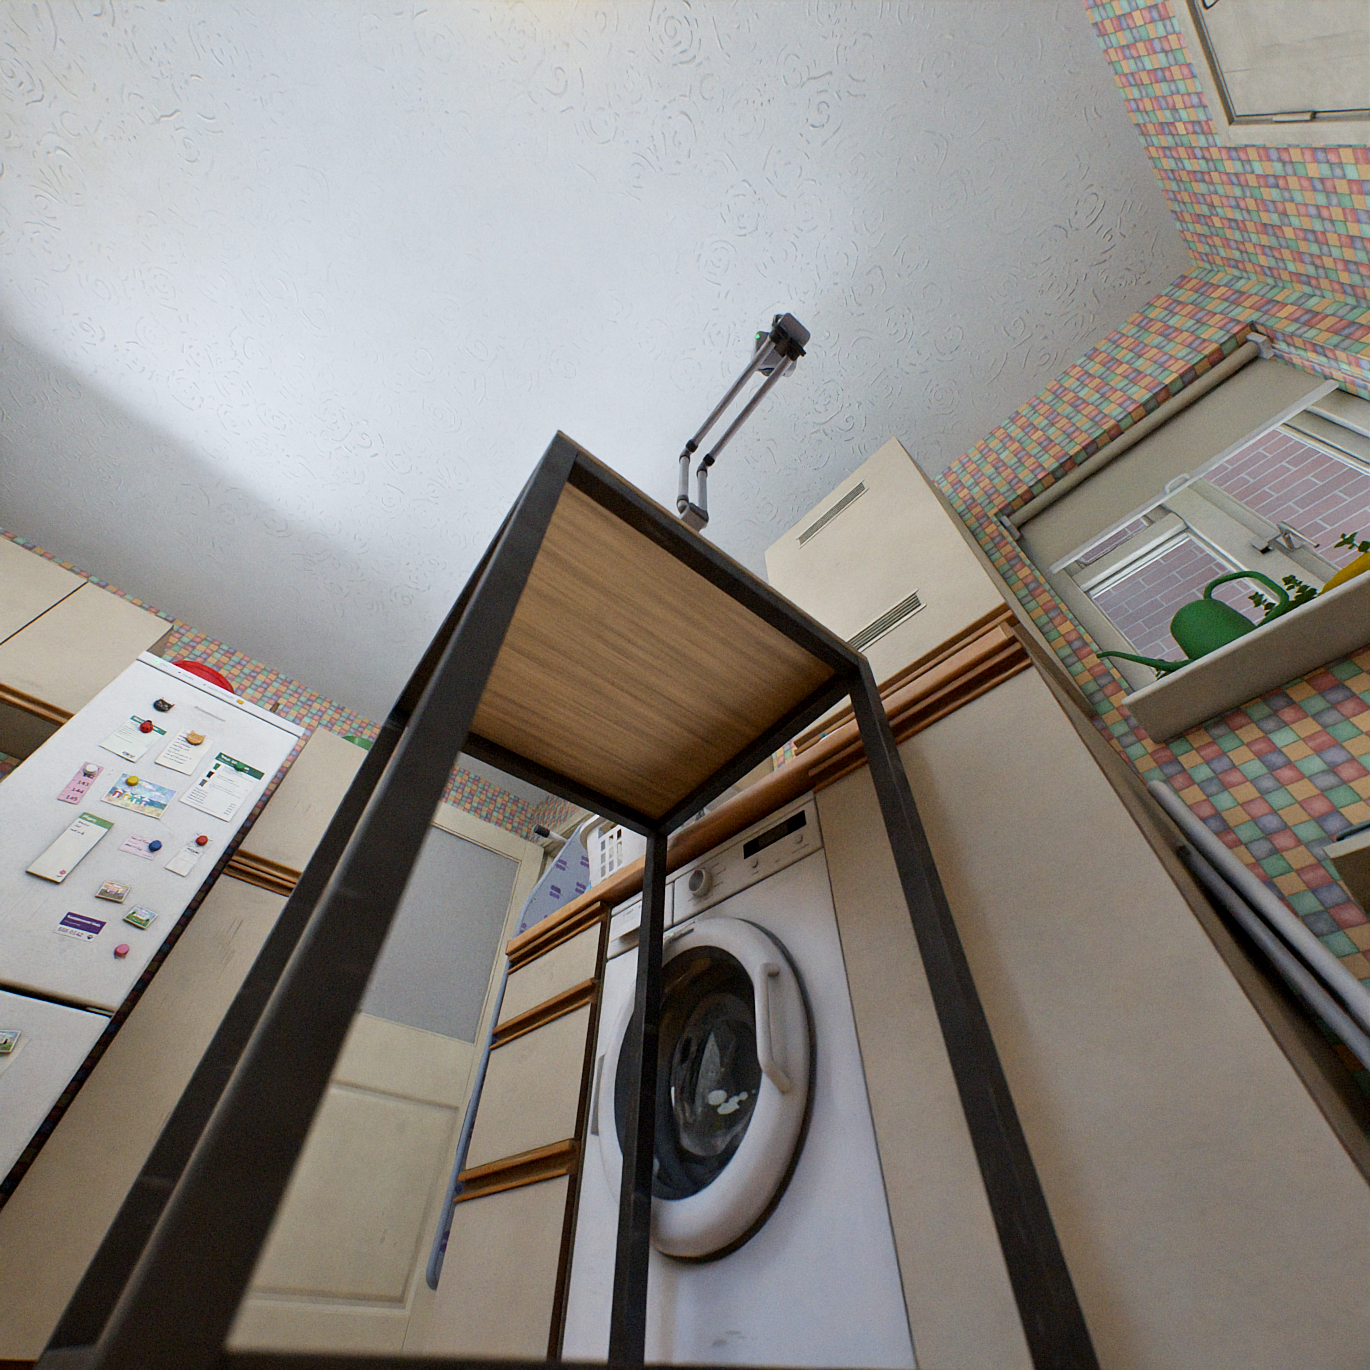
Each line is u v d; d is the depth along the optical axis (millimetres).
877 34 1545
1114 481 1747
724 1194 767
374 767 938
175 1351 186
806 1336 660
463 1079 2374
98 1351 188
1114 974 604
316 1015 257
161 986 1837
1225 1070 512
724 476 2314
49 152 1725
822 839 1015
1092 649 1446
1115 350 1916
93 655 2211
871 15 1524
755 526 2448
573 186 1754
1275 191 1372
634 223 1808
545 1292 940
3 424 2232
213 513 2452
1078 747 750
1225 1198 476
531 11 1530
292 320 1993
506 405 2157
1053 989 637
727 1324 729
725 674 1001
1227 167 1451
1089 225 1793
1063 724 780
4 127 1692
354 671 2998
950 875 790
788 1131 768
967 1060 548
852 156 1701
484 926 2797
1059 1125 576
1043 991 643
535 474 655
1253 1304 441
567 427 2203
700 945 1048
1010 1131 505
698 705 1048
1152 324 1852
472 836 2998
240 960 2004
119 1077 1679
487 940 2769
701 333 1997
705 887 1158
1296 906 956
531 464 2296
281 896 2186
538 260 1873
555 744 1120
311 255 1875
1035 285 1893
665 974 1092
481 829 3055
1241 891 742
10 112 1671
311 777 2490
